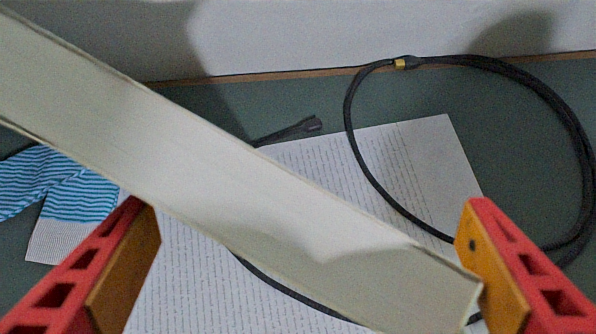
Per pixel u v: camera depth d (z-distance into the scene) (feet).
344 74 1.681
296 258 0.254
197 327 1.232
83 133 0.258
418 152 1.497
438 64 1.697
